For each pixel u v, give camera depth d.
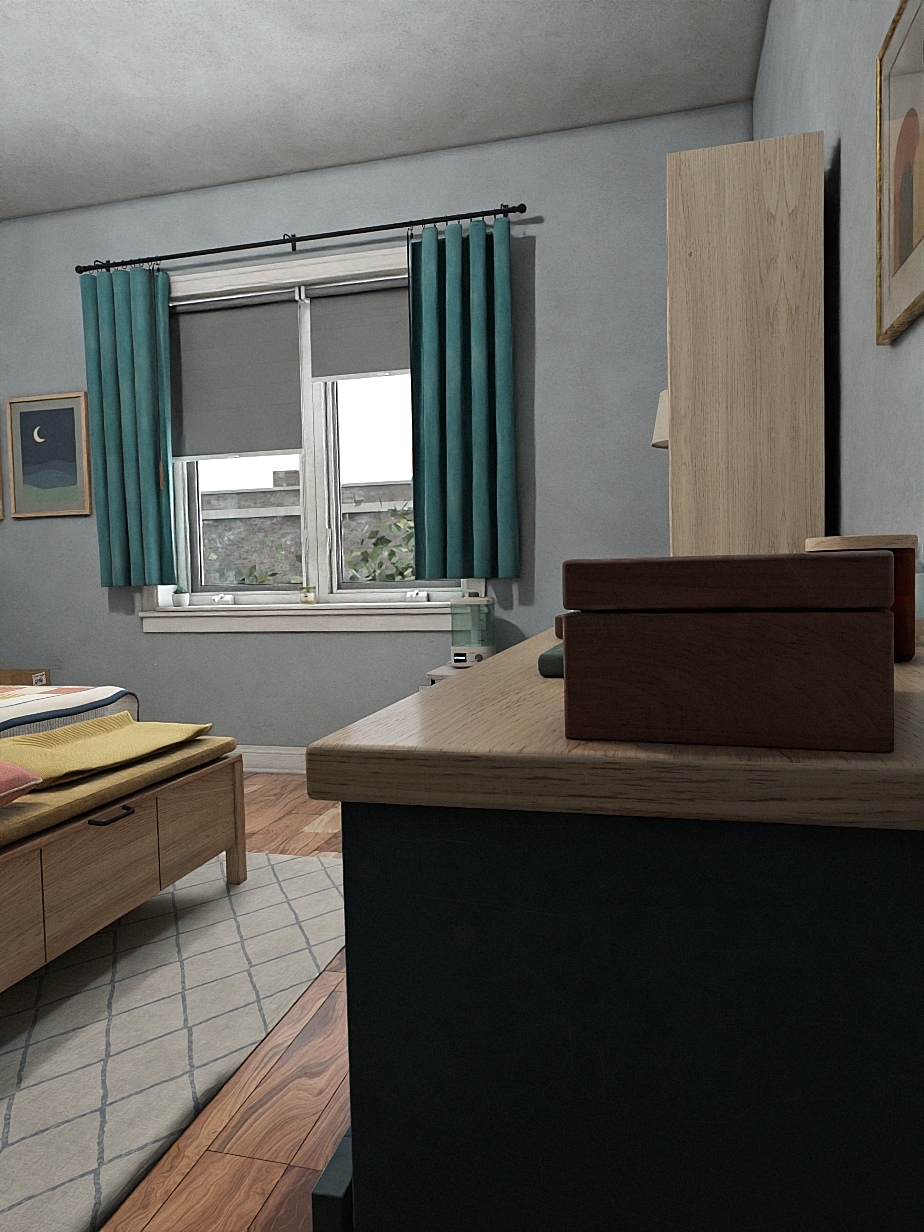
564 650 0.378
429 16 2.731
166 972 1.927
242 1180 1.256
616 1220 0.370
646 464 3.433
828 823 0.326
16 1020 1.729
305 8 2.679
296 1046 1.614
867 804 0.321
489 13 2.723
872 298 1.424
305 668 3.873
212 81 3.057
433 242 3.450
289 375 3.919
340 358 3.847
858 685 0.336
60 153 3.541
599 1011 0.367
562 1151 0.375
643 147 3.373
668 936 0.358
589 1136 0.372
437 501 3.497
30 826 1.672
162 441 3.944
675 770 0.339
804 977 0.345
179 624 4.016
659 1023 0.361
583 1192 0.374
